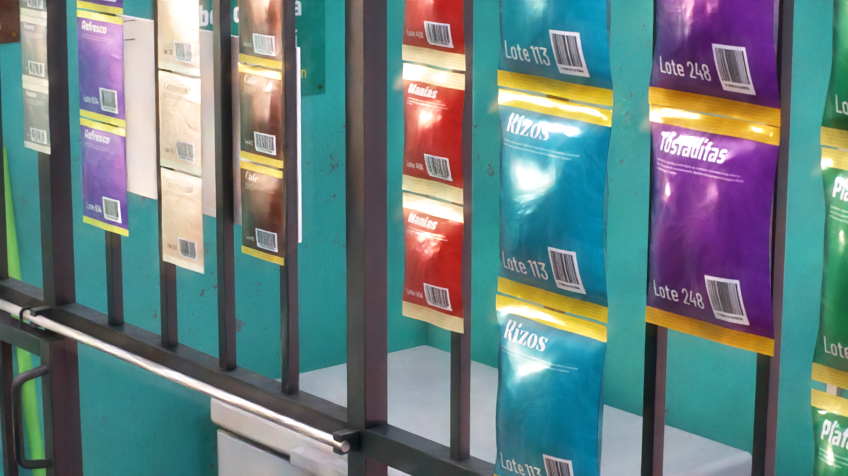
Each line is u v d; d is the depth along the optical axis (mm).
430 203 1644
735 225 1387
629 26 3572
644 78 3563
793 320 3392
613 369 3723
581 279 1516
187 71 1870
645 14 3539
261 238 1818
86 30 1986
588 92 1494
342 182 3897
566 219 1507
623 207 3646
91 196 2021
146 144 2051
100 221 2020
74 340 2218
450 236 1627
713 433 3563
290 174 1867
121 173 1977
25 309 2205
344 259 3934
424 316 1673
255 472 3591
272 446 3536
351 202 1788
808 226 3339
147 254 3651
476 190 3930
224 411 3627
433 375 3762
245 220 1834
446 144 1609
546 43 1496
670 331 3603
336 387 3692
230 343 1979
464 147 1684
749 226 1385
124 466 3698
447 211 1631
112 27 1953
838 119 1320
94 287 3594
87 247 3571
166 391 3728
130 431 3694
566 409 1539
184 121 1880
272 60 1773
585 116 1501
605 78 1478
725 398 3530
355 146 1773
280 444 3515
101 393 3641
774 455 1491
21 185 3467
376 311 1806
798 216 3351
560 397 1539
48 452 2200
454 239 1625
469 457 1749
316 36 3796
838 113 1317
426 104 1620
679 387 3608
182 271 3704
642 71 3564
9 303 2235
